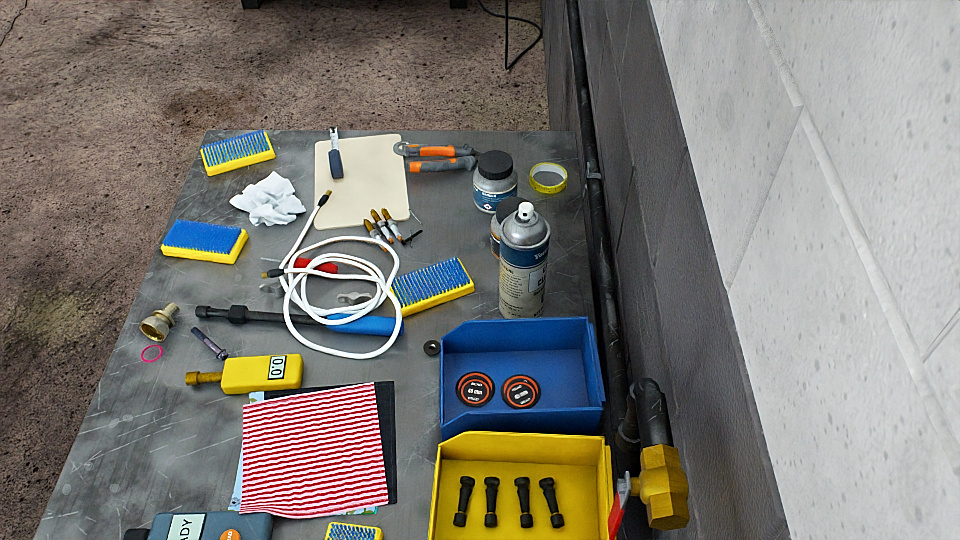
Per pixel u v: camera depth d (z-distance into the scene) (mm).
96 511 872
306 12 3276
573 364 998
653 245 897
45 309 2170
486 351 1011
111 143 2681
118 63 3025
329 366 1004
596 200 970
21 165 2606
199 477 899
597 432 933
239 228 1145
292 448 918
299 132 1343
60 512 872
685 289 744
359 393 970
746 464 560
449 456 900
